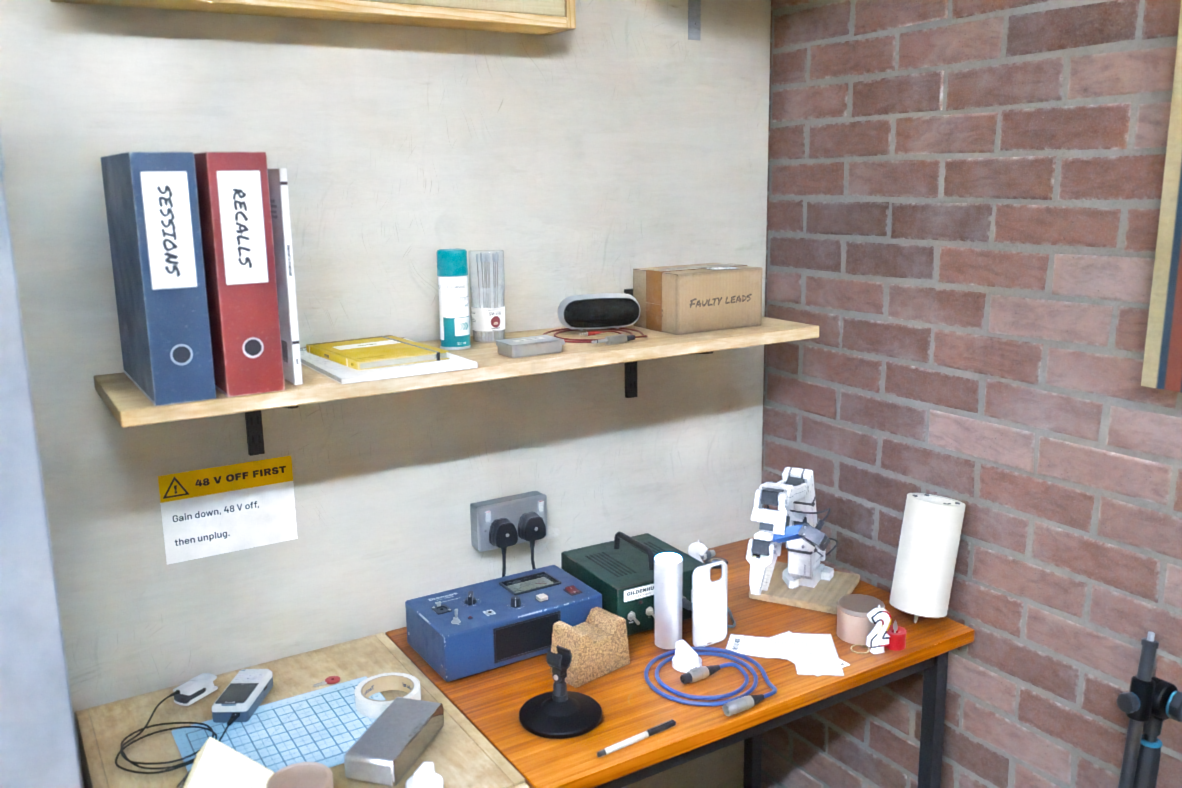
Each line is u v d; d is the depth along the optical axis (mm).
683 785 2310
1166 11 1417
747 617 1858
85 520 1544
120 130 1483
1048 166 1598
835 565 2116
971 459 1793
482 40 1758
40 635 1084
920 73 1786
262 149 1593
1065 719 1689
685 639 1773
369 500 1786
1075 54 1541
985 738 1835
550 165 1868
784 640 1761
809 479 1840
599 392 2009
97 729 1509
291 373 1424
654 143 1982
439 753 1433
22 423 1042
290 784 1263
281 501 1700
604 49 1889
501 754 1436
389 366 1491
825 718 2198
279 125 1601
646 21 1927
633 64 1927
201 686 1589
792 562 1929
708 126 2044
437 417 1830
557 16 1718
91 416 1525
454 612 1696
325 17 1581
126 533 1579
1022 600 1737
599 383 2006
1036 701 1733
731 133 2078
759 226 2158
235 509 1661
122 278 1416
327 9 1514
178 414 1304
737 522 2265
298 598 1746
